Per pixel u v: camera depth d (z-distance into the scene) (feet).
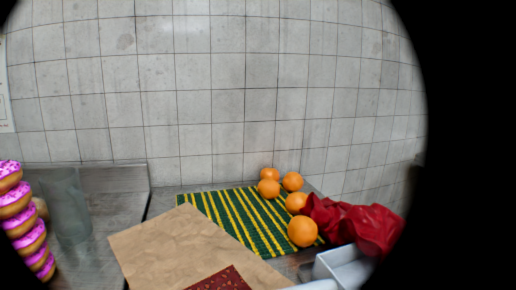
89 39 1.625
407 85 2.046
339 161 2.164
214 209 1.623
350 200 2.324
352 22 1.811
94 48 1.647
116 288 0.941
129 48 1.679
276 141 2.020
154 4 1.616
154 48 1.701
